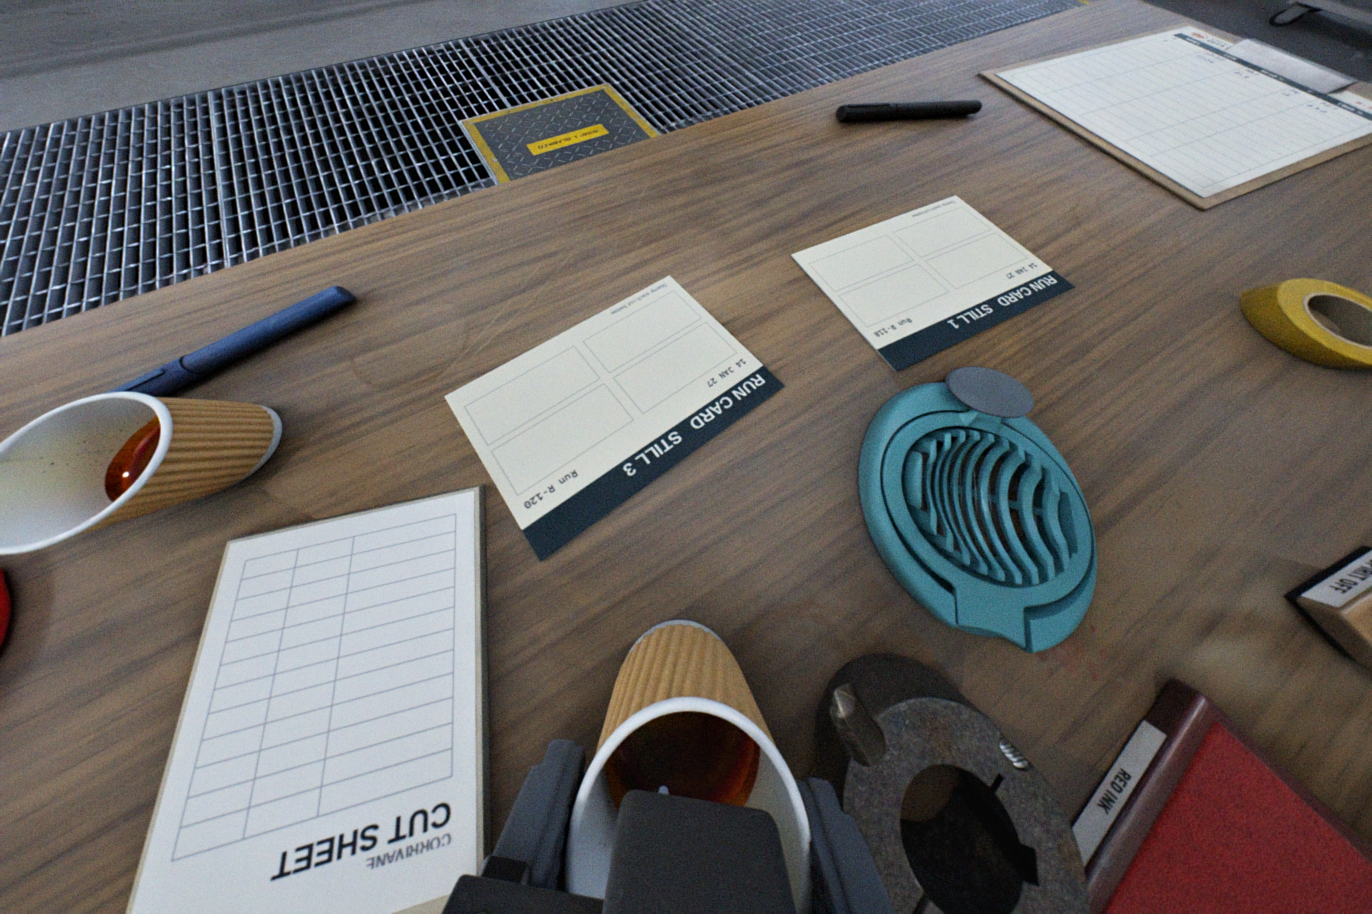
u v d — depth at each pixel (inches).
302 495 7.54
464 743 5.66
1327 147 13.55
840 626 6.66
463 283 10.16
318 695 5.90
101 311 9.53
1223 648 6.60
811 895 3.86
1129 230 11.58
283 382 8.69
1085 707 6.19
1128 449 8.28
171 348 9.06
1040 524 7.29
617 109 63.74
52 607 6.59
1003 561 6.63
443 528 7.06
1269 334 9.65
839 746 5.35
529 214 11.46
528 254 10.69
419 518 7.13
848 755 5.15
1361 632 6.23
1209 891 4.99
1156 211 12.02
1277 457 8.25
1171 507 7.71
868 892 3.55
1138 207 12.09
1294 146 13.55
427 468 7.83
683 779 5.27
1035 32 17.93
